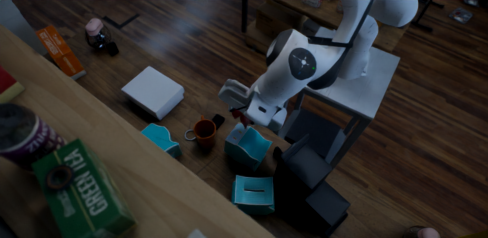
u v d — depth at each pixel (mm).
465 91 2292
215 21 2694
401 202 1808
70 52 1057
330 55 667
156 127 945
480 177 1905
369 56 1243
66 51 1053
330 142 1667
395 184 1870
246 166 962
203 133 1020
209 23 2678
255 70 2377
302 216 877
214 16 2732
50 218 402
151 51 2475
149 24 2658
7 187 424
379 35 1722
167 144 912
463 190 1856
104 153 456
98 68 1182
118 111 1071
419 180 1887
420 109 2192
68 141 466
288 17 2225
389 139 2048
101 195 345
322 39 714
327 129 1714
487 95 2274
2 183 427
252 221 403
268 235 394
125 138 470
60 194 345
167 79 1070
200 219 404
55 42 1077
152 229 396
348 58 1106
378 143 2030
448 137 2064
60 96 514
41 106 502
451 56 2497
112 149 460
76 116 492
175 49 2492
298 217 875
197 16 2728
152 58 1217
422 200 1817
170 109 1070
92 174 359
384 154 1984
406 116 2155
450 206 1799
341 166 1932
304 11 1837
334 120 2127
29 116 366
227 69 2378
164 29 2625
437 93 2277
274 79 611
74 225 326
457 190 1855
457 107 2207
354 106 1111
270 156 982
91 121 487
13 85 498
